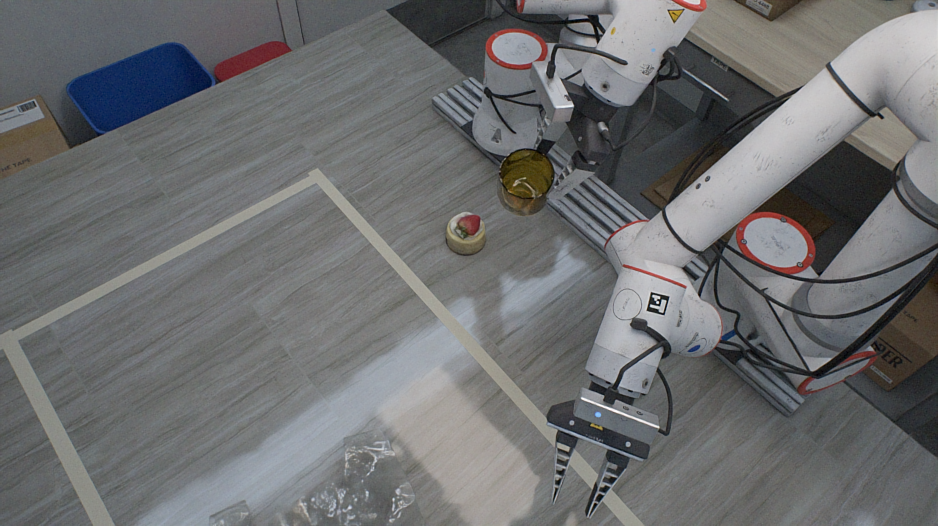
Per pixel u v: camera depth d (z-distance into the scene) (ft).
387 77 5.208
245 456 3.481
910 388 6.312
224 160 4.646
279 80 5.137
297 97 5.038
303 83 5.129
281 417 3.608
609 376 2.586
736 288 3.481
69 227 4.268
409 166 4.686
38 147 5.925
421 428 3.603
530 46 4.208
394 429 3.594
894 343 5.937
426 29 9.433
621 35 2.557
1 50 6.086
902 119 2.339
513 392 3.743
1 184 4.444
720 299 3.650
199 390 3.677
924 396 6.271
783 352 3.237
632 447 2.636
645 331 2.551
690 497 3.453
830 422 3.721
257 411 3.622
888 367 6.121
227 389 3.687
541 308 4.065
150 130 4.780
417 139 4.839
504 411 3.677
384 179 4.607
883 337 5.994
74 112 6.897
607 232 4.375
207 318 3.934
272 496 3.372
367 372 3.777
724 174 2.739
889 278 2.625
